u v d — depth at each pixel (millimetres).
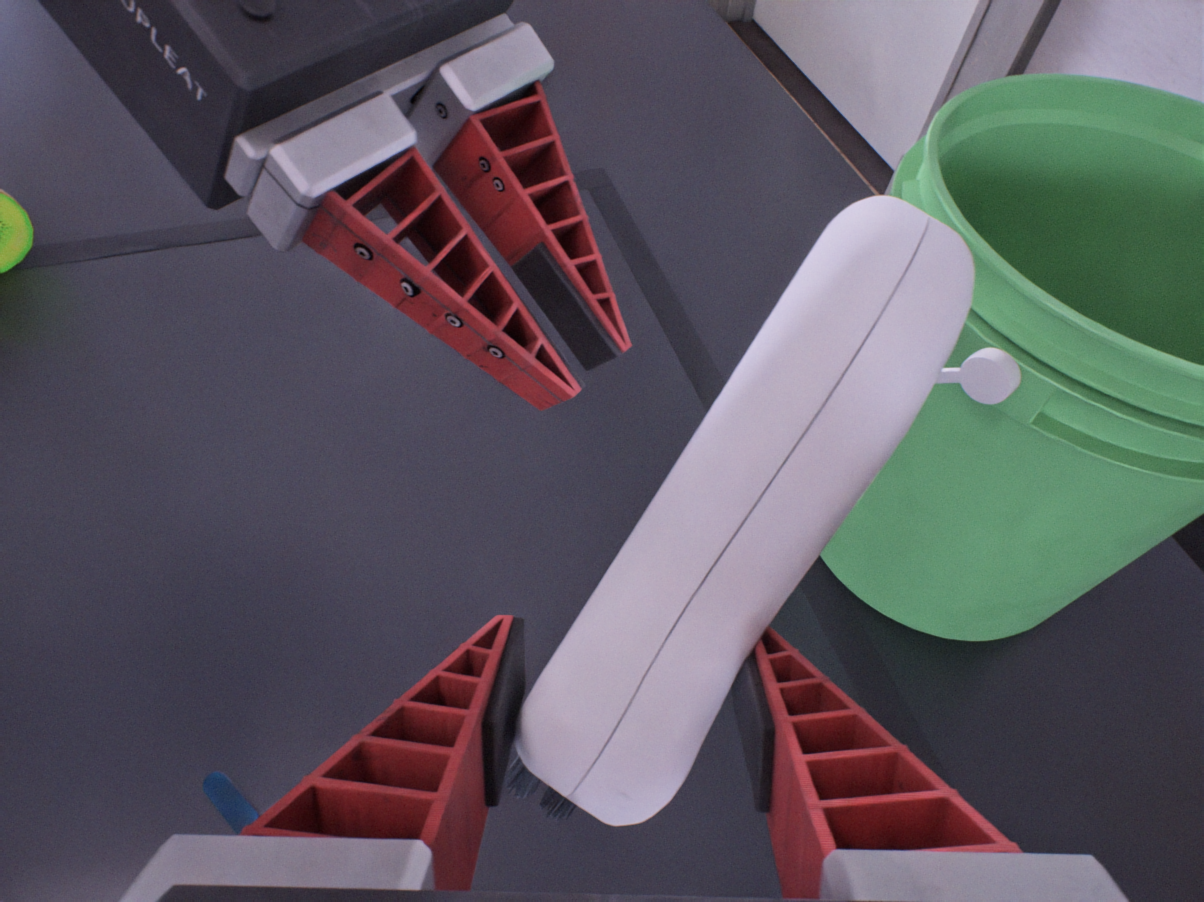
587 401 451
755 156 618
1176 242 340
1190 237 335
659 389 462
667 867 310
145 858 296
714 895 306
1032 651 382
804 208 583
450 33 172
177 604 356
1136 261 355
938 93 1649
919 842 96
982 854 81
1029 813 336
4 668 332
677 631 128
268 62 134
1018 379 239
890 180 1929
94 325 450
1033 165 341
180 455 403
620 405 451
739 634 128
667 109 648
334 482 402
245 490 394
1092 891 76
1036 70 1423
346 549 380
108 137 555
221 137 148
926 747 349
